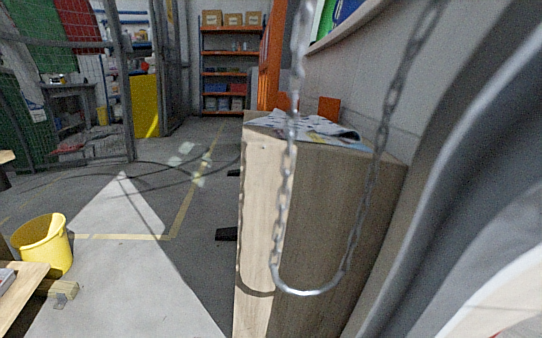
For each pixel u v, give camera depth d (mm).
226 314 956
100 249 1254
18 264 851
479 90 208
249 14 3242
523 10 199
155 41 2332
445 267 331
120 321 921
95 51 1681
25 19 1651
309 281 650
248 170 481
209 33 3627
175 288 1053
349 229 542
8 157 570
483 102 241
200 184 1842
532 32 190
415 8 432
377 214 509
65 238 1071
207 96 4232
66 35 1610
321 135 530
